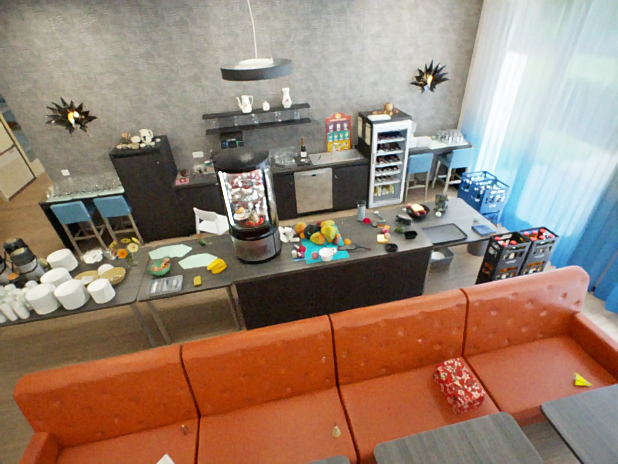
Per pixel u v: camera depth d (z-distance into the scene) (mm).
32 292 2894
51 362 3375
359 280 3301
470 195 4742
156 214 4844
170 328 3653
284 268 3047
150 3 3929
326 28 4446
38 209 6275
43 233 5524
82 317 3872
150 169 4455
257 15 4208
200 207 4920
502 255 3233
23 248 3139
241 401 2410
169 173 4622
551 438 2524
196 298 4020
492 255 3345
